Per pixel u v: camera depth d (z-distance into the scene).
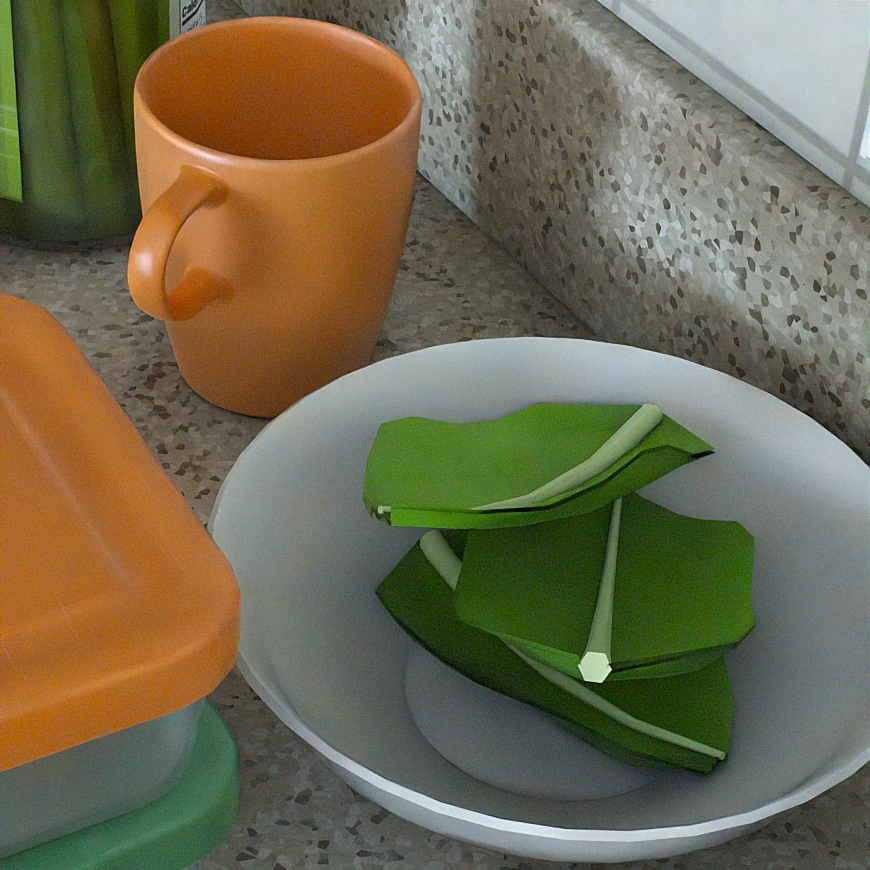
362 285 0.656
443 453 0.608
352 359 0.680
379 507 0.554
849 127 0.611
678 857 0.566
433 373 0.633
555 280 0.740
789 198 0.622
